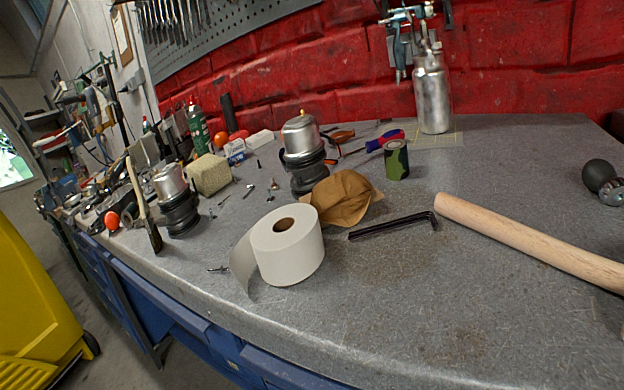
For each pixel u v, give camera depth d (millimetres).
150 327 1481
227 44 1114
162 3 1190
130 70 1603
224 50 1132
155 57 1367
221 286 435
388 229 435
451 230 394
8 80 2969
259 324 361
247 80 1133
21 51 3042
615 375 178
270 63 1047
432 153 607
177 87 1393
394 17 631
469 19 664
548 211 346
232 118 1130
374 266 386
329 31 894
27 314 1305
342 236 461
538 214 350
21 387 1245
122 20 1451
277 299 383
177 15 1166
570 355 195
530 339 221
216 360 1299
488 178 469
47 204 1288
